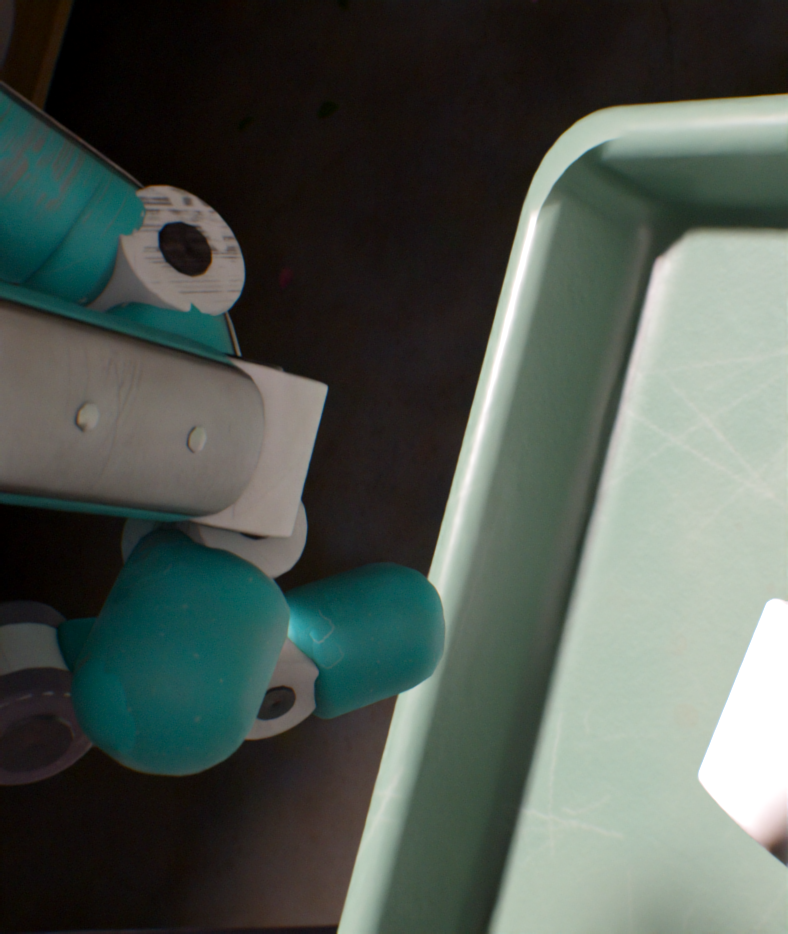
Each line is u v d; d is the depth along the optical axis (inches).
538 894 11.48
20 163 5.13
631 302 12.13
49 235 5.23
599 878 11.09
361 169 69.13
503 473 11.41
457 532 11.31
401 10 69.75
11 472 3.81
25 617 6.09
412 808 11.19
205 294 5.56
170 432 4.28
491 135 62.82
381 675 6.76
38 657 5.94
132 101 87.62
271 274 72.59
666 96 55.85
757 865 10.14
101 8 93.67
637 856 10.89
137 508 4.43
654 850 10.79
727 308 11.47
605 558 11.78
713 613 10.90
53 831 75.27
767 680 9.12
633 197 11.89
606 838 11.13
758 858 10.15
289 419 4.86
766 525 10.74
